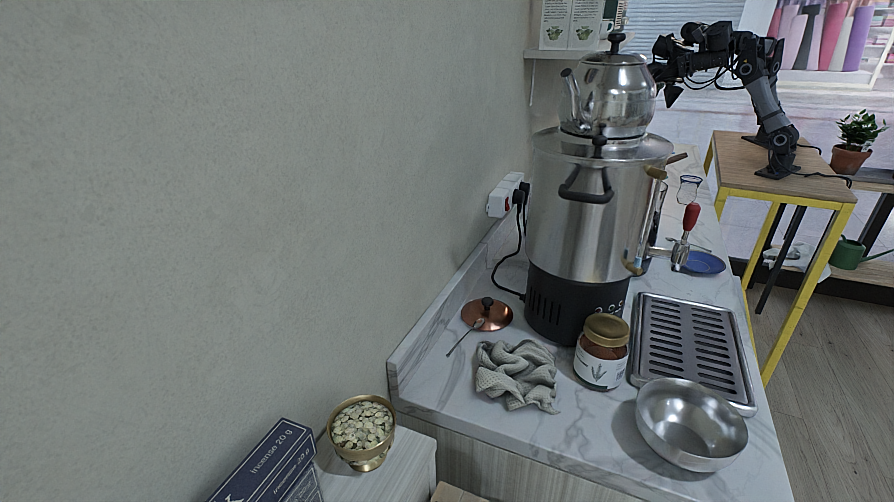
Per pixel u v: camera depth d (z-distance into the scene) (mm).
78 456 270
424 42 576
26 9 209
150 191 280
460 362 741
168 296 306
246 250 363
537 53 1009
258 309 388
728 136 1916
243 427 399
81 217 247
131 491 308
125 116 258
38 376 242
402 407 684
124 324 281
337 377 533
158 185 284
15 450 239
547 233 676
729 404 579
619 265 664
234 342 370
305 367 469
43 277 236
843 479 1486
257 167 357
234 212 344
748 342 777
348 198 484
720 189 1421
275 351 420
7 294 223
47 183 229
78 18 228
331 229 466
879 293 2333
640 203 619
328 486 465
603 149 600
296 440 390
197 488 363
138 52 258
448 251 811
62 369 253
